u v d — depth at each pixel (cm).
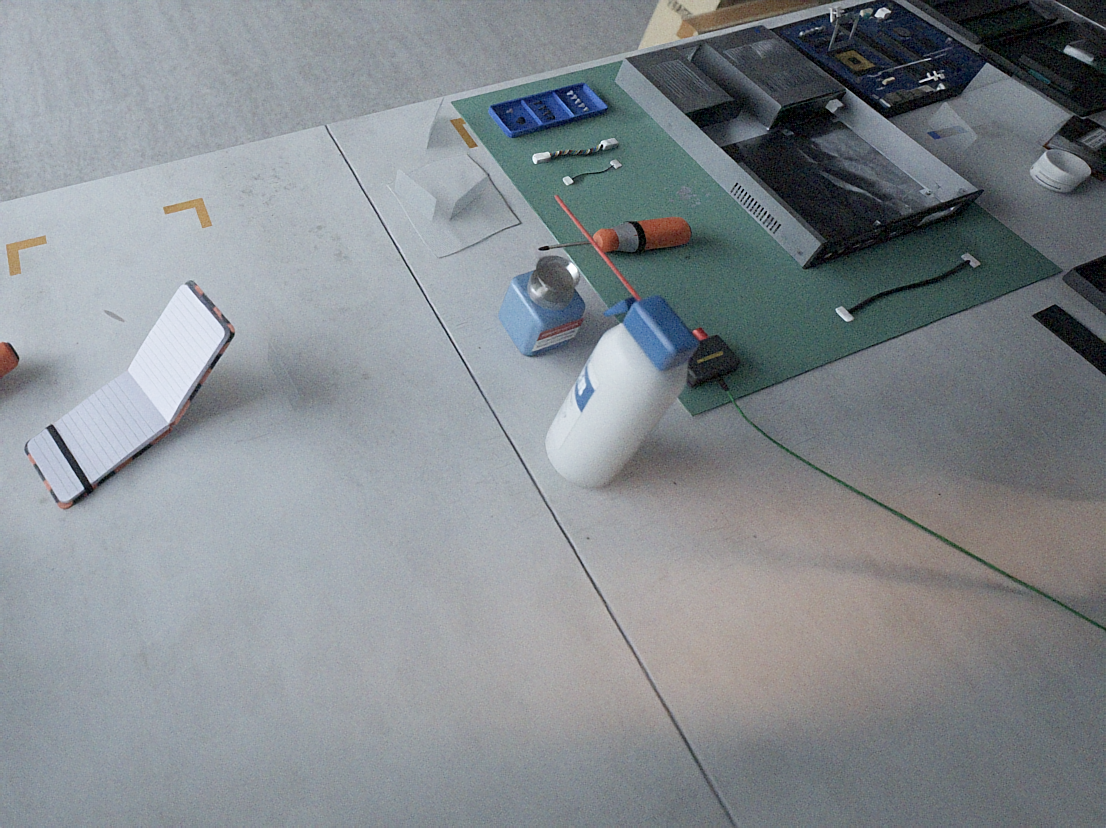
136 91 230.2
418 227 92.5
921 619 64.4
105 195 95.3
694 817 55.4
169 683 60.5
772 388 78.8
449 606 64.5
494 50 246.9
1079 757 58.2
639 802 55.9
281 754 57.5
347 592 65.1
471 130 104.4
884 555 67.9
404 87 233.6
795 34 119.2
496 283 87.2
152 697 59.8
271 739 58.1
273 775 56.7
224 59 241.4
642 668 62.0
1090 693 61.0
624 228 89.1
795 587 66.0
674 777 57.0
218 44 246.6
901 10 124.2
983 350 82.3
